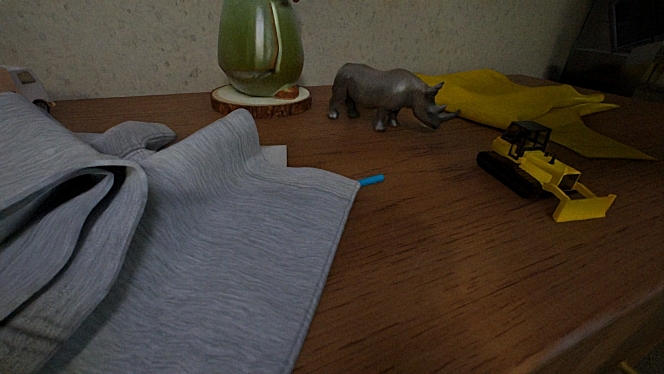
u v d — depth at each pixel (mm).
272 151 238
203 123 298
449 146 272
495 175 223
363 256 147
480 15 542
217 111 329
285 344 103
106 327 102
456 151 263
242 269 127
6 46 319
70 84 356
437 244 156
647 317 236
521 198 199
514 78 585
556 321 120
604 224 178
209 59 402
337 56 472
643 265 149
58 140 148
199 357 97
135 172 109
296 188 180
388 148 263
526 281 137
